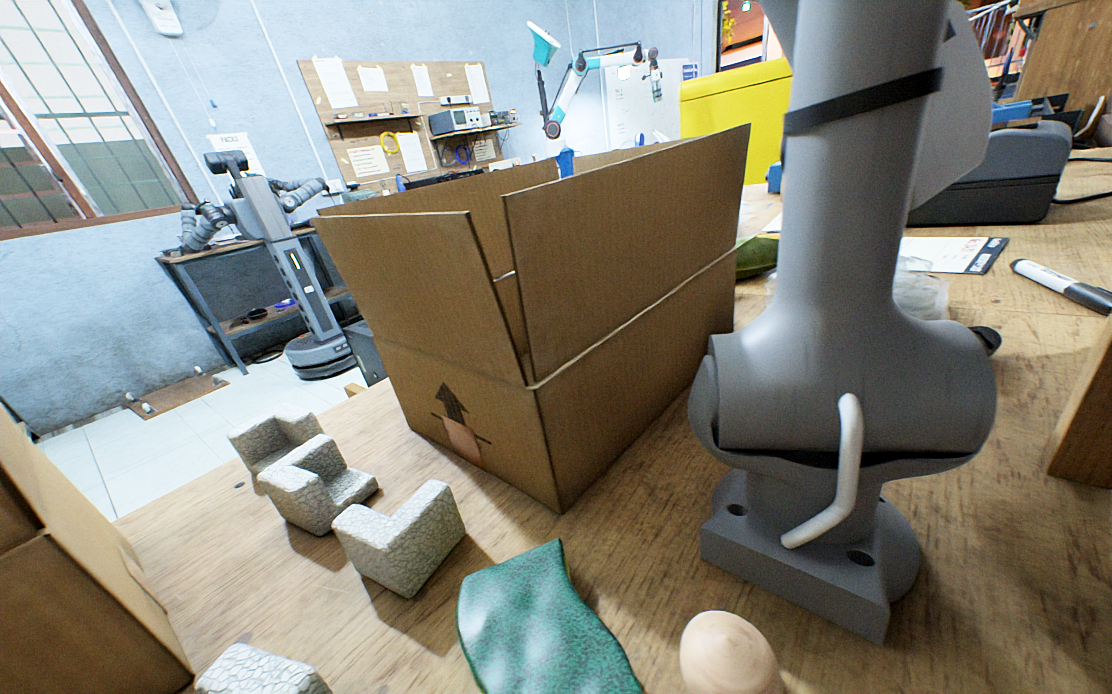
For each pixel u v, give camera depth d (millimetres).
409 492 368
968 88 306
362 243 308
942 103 305
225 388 2899
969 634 216
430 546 285
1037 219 654
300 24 3287
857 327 191
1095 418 260
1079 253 554
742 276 663
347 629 269
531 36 4891
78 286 2709
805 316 198
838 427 202
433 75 4086
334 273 3743
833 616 225
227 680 205
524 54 4860
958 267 573
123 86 2721
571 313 271
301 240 3515
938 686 200
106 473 2195
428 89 4071
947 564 245
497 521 322
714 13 7871
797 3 310
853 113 161
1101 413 258
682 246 360
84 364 2785
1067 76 1373
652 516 302
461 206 460
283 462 352
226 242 2922
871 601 207
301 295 2566
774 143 3557
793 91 180
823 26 160
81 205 2678
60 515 243
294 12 3251
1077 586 228
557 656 208
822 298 191
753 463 226
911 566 236
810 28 165
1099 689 194
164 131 2856
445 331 298
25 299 2579
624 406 348
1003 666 204
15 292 2550
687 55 7466
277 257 2461
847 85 160
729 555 251
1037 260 557
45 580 208
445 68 4164
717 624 159
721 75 3433
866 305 188
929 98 163
